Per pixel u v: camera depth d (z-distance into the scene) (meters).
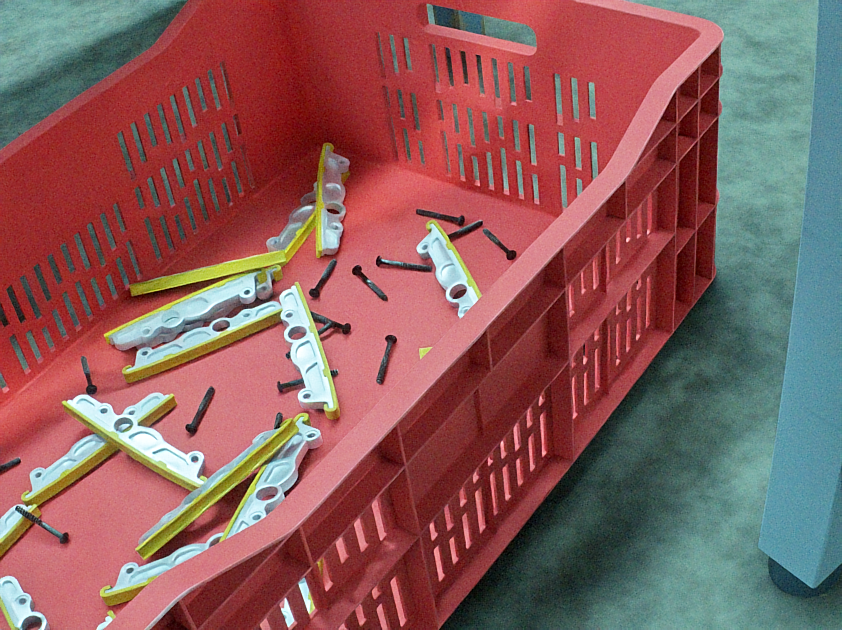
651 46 0.750
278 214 0.955
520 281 0.586
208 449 0.761
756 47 1.112
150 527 0.714
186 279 0.869
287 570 0.502
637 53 0.761
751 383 0.768
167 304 0.849
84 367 0.831
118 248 0.867
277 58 0.945
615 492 0.713
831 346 0.508
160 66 0.840
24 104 1.205
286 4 0.930
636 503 0.704
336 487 0.498
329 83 0.969
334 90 0.971
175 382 0.814
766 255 0.867
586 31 0.776
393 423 0.522
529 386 0.648
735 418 0.746
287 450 0.737
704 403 0.760
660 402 0.766
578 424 0.741
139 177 0.861
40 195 0.786
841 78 0.425
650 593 0.652
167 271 0.914
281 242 0.913
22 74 1.265
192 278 0.868
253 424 0.774
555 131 0.851
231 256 0.919
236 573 0.467
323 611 0.548
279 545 0.476
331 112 0.991
